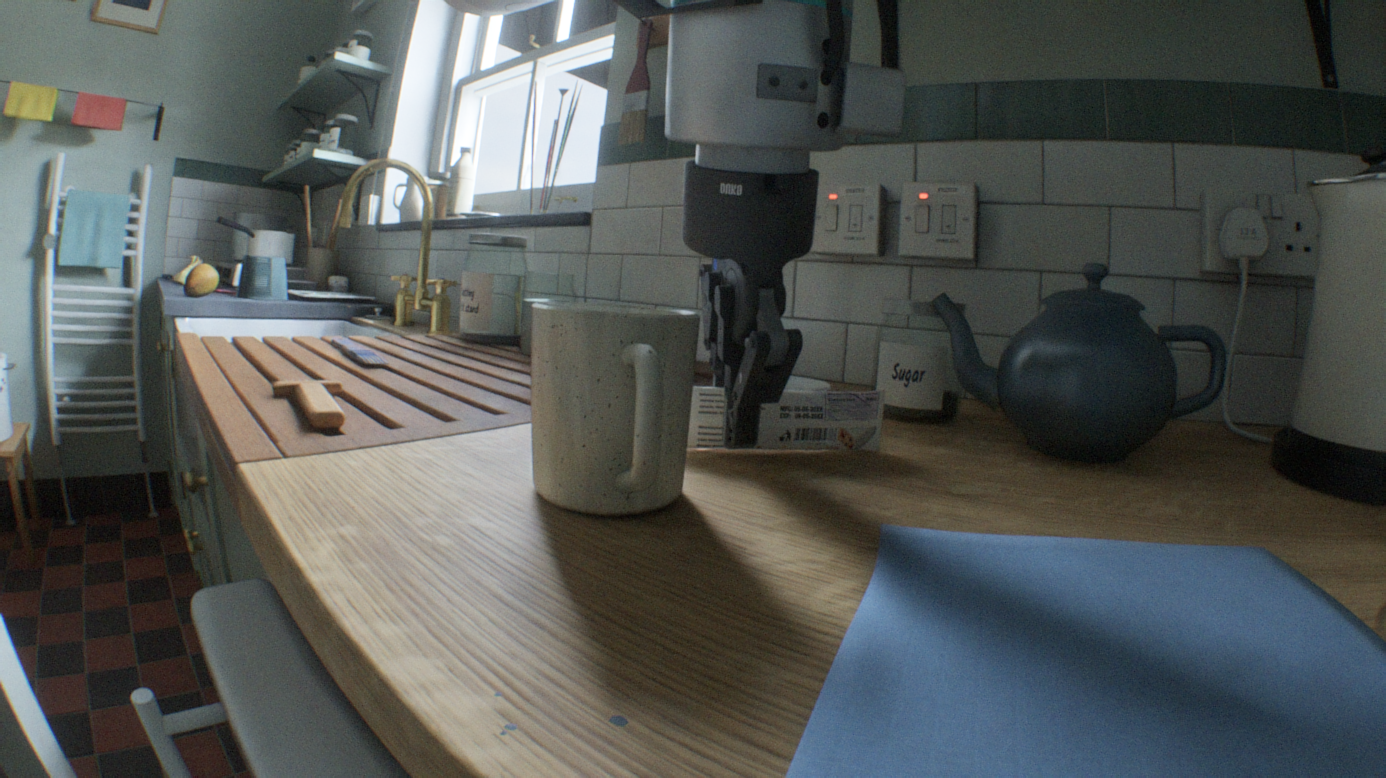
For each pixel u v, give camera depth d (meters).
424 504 0.214
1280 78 0.395
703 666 0.132
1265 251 0.372
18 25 0.731
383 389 0.443
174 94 1.353
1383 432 0.176
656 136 0.846
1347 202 0.222
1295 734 0.061
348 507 0.193
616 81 0.912
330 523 0.176
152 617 0.808
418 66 1.439
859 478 0.308
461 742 0.089
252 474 0.197
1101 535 0.211
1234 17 0.421
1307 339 0.264
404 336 0.778
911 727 0.105
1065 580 0.173
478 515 0.213
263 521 0.165
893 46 0.649
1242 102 0.420
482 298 0.773
